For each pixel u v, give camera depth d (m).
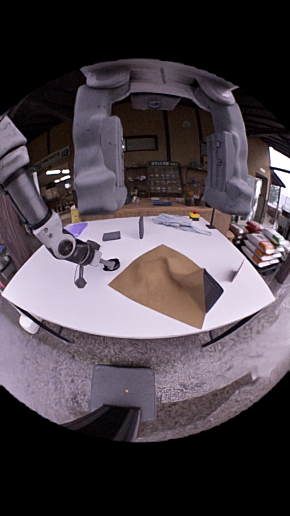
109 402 0.236
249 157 1.760
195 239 0.606
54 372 0.432
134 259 0.495
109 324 0.266
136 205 1.151
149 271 0.383
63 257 0.214
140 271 0.393
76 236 0.728
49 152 2.026
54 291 0.353
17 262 0.662
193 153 2.201
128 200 1.265
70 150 2.140
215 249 0.515
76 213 2.752
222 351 0.576
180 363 0.596
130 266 0.456
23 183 0.093
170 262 0.379
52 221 0.166
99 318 0.280
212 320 0.242
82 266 0.291
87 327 0.254
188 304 0.299
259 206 2.987
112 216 1.093
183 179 2.673
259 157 1.572
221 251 0.497
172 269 0.359
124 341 0.813
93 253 0.298
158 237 0.645
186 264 0.413
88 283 0.392
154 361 0.645
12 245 0.585
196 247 0.540
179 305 0.301
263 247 1.004
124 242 0.621
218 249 0.512
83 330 0.246
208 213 1.023
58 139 1.823
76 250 0.244
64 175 7.099
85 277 0.417
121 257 0.512
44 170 2.367
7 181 0.067
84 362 0.607
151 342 0.795
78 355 0.654
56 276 0.421
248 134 0.727
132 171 2.630
